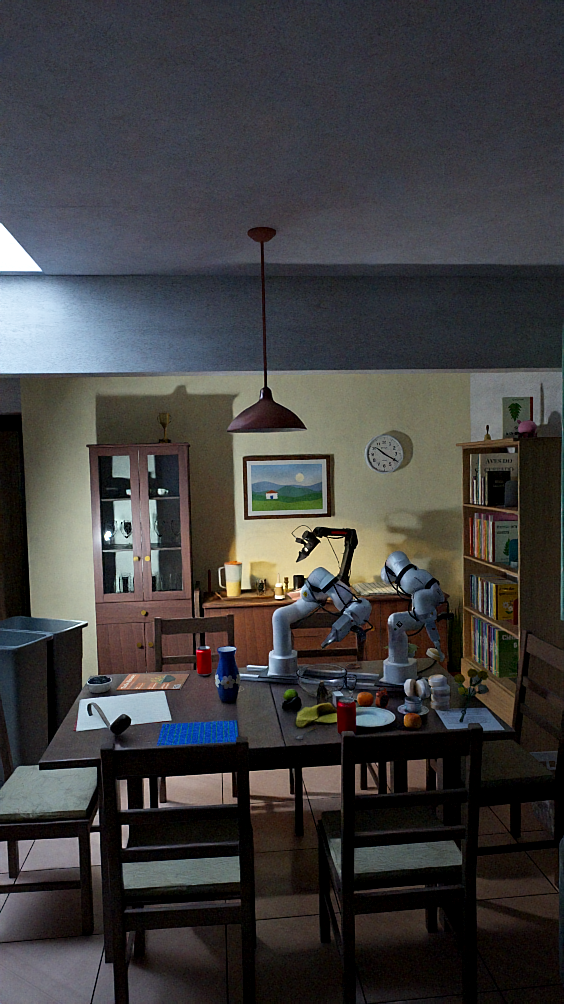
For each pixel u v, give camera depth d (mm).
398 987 2151
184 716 2503
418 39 1417
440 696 2505
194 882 1971
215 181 2095
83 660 4653
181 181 2089
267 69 1511
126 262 2890
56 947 2370
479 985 2152
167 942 2381
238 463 4680
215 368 3144
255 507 4692
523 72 1547
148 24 1348
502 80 1577
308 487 4719
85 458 4577
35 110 1659
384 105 1674
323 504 4738
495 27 1384
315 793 3437
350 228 2540
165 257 2835
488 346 3266
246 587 4736
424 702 2589
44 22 1335
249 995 1939
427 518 4836
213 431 4651
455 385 4800
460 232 2614
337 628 2576
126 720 2295
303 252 2813
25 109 1653
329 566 4785
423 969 2226
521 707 2934
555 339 3297
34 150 1865
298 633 4323
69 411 4549
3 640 3456
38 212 2310
